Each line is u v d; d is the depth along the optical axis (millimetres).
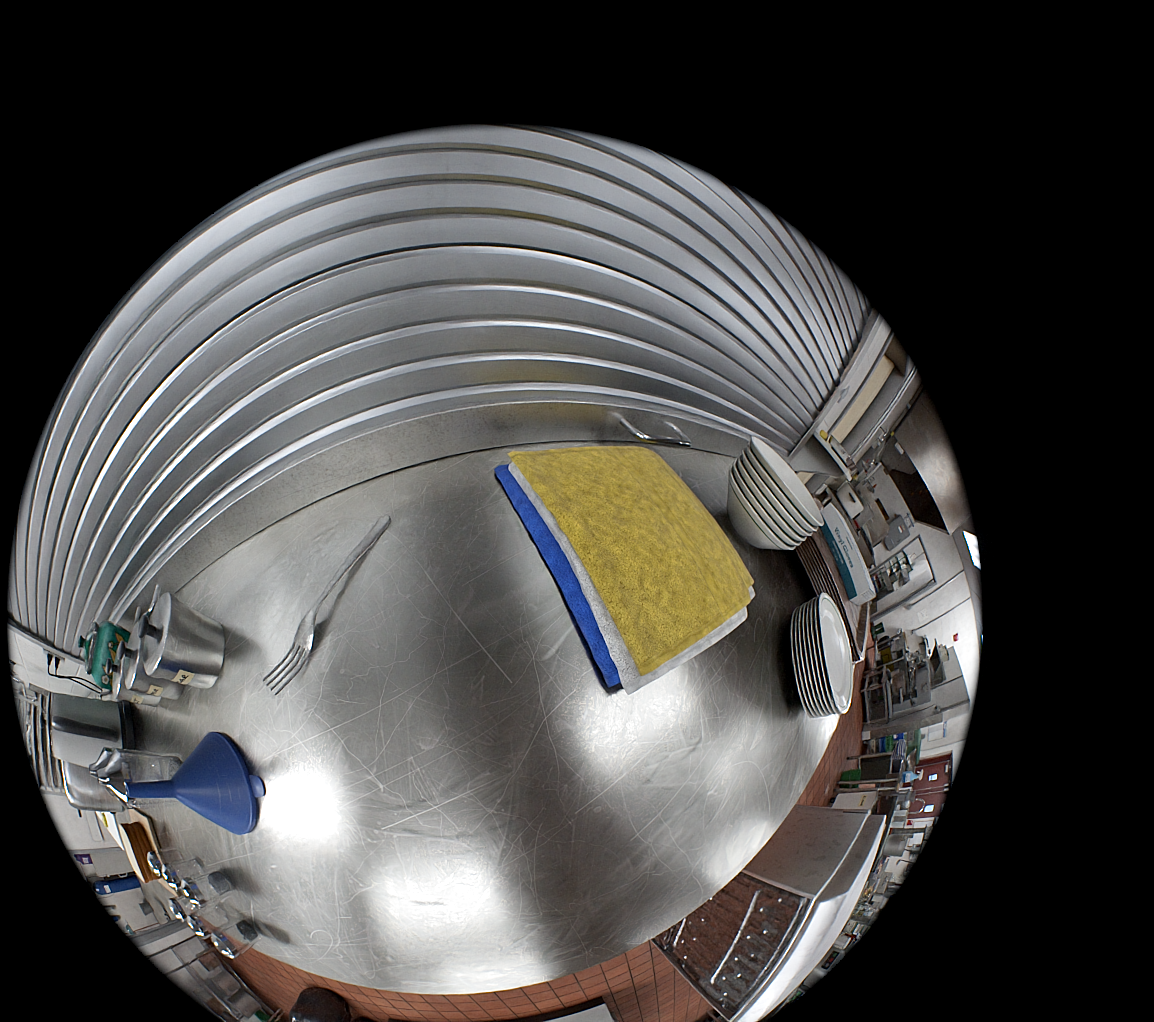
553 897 117
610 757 163
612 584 178
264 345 71
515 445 279
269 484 191
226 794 105
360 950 74
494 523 232
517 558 219
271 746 153
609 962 407
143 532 103
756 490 174
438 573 212
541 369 193
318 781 148
